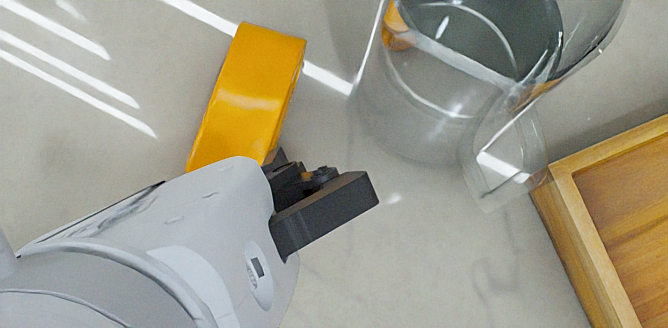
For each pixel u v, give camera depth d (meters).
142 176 0.524
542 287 0.526
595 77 0.555
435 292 0.521
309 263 0.520
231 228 0.251
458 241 0.528
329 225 0.296
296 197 0.332
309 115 0.538
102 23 0.541
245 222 0.262
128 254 0.225
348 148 0.535
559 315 0.523
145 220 0.259
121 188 0.522
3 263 0.199
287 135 0.535
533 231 0.532
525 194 0.537
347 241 0.524
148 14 0.544
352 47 0.549
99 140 0.527
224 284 0.231
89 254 0.216
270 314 0.257
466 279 0.524
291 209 0.297
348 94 0.542
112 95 0.533
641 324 0.514
